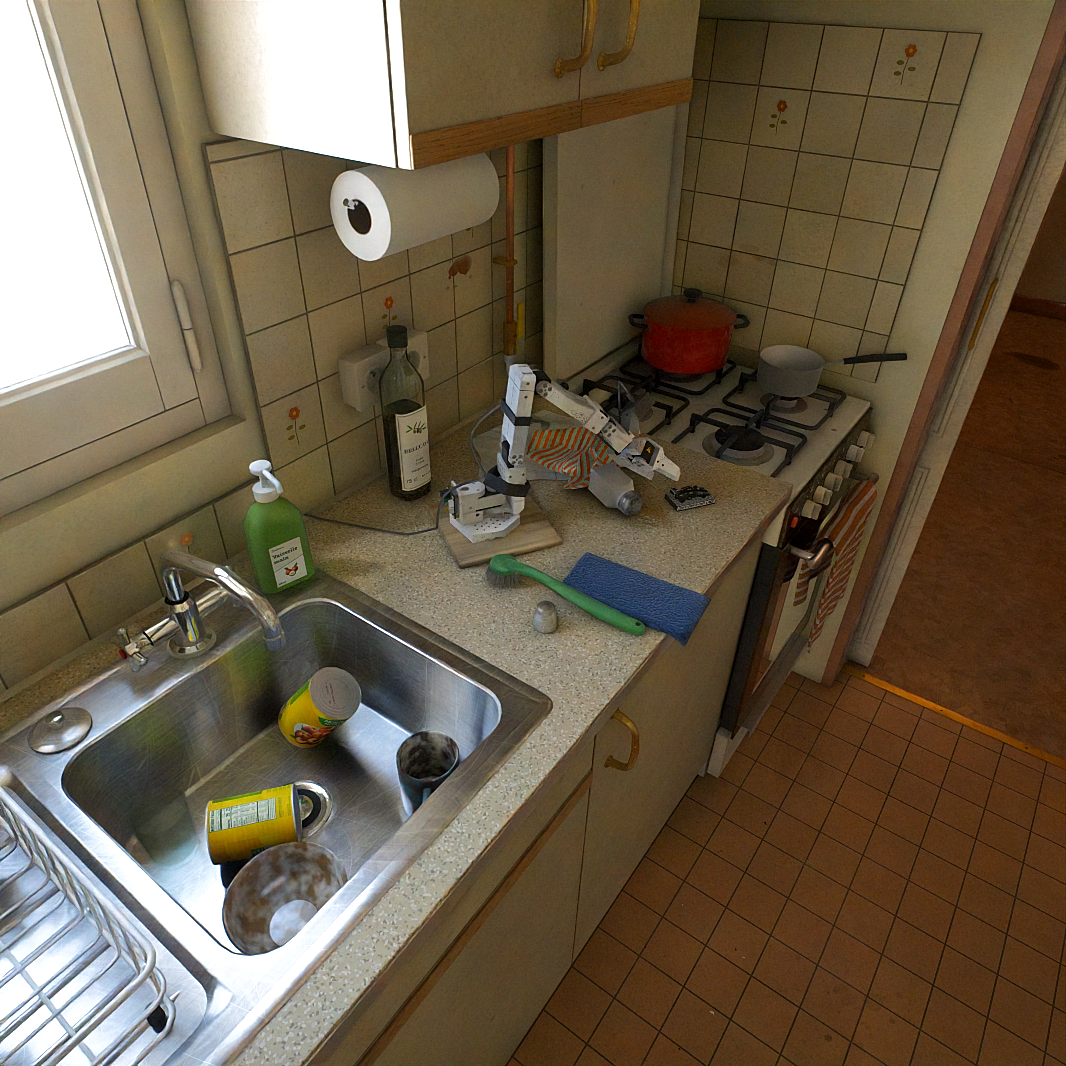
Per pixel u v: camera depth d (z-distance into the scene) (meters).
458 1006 1.019
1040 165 1.473
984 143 1.404
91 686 0.976
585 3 0.901
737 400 1.730
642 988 1.549
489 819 0.836
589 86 0.964
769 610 1.581
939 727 2.088
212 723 1.048
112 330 1.240
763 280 1.751
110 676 0.990
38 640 0.974
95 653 1.025
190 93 0.895
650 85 1.075
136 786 0.978
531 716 0.946
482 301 1.451
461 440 1.487
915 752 2.021
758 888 1.719
